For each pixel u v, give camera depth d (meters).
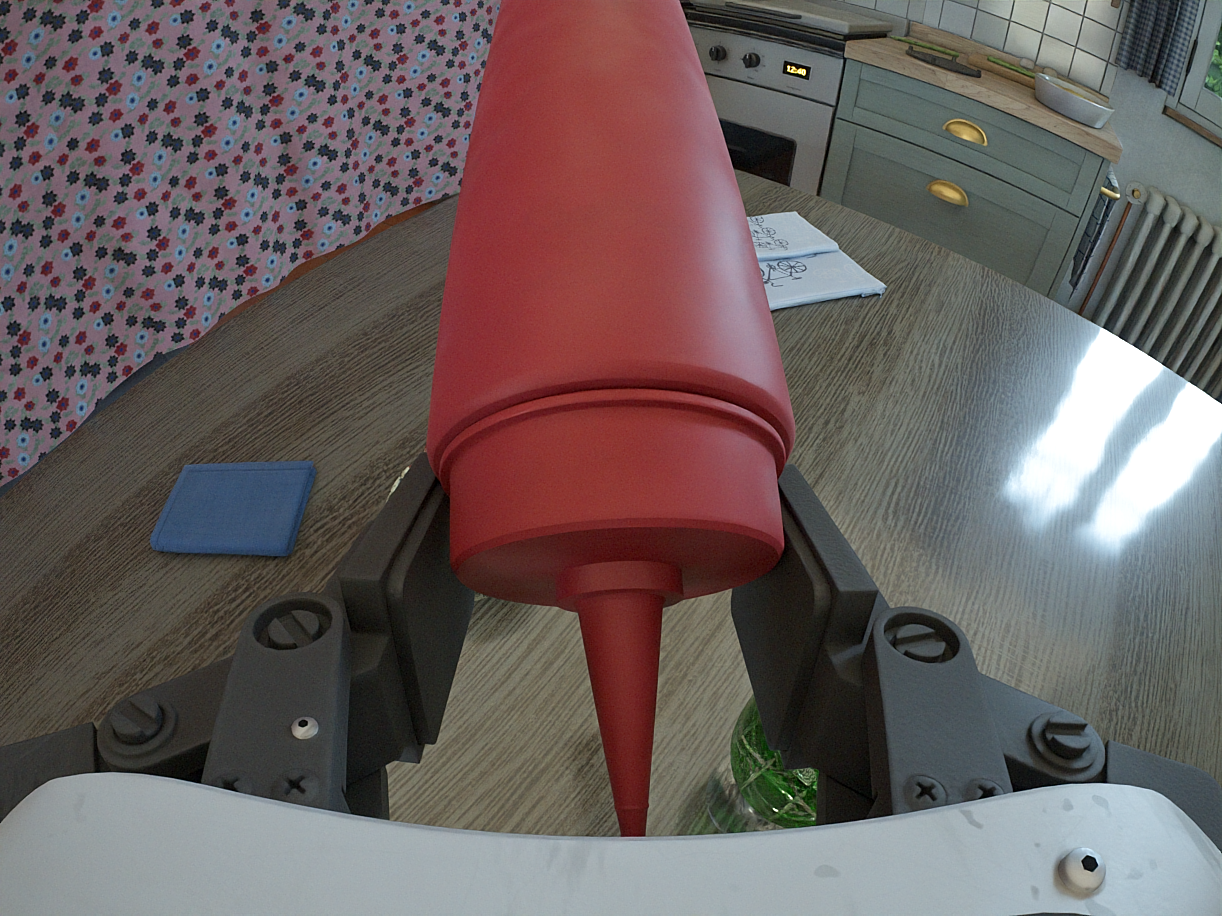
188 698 0.053
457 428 0.074
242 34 0.471
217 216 0.568
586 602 0.077
